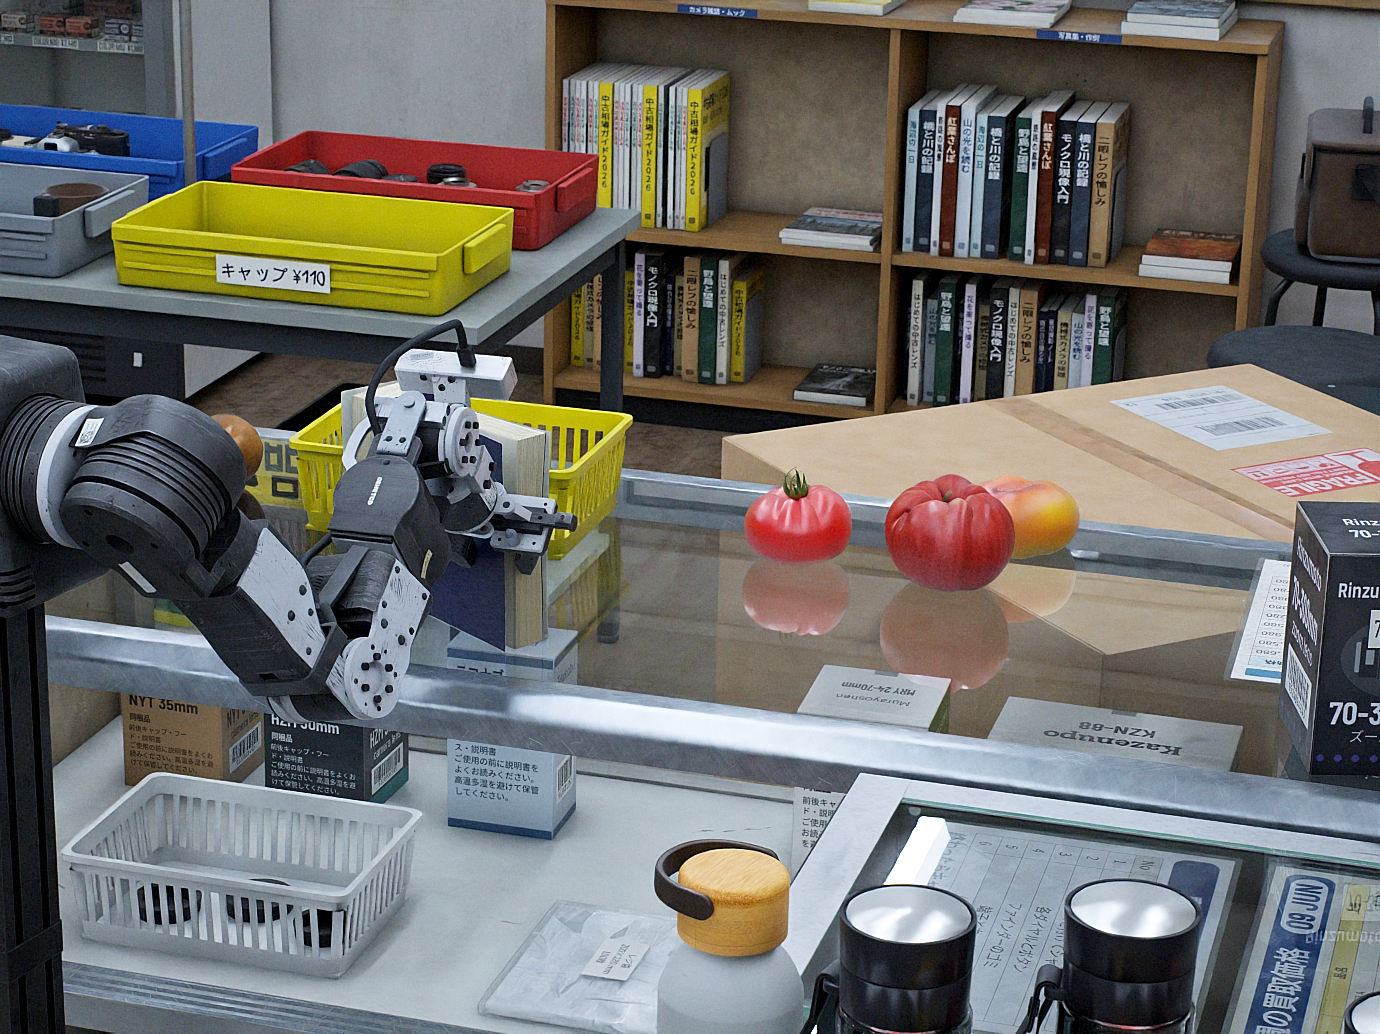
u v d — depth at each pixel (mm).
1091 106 5921
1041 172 5821
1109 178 5803
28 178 4640
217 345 4304
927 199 5917
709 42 6171
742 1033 1488
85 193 4575
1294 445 3569
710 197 6102
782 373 6275
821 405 6065
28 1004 2232
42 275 4352
